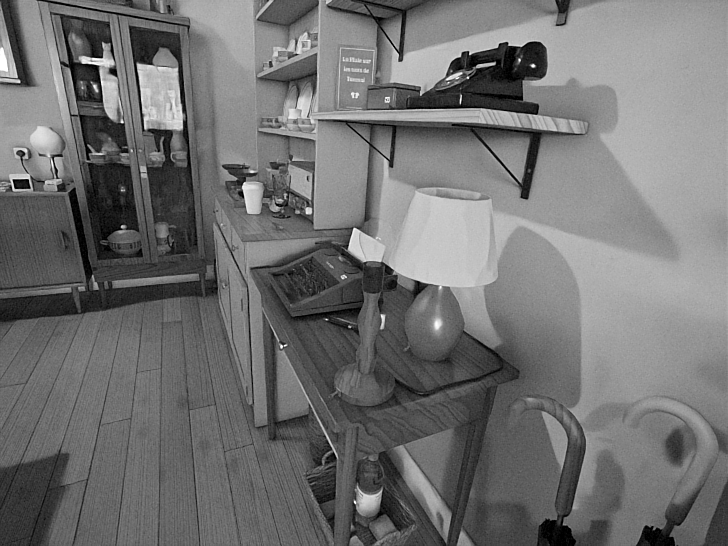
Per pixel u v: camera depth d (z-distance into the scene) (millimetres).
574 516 802
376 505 1218
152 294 2788
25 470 1366
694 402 588
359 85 1109
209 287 2978
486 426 935
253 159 2972
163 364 2011
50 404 1678
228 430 1614
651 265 624
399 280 1365
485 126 702
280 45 2132
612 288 686
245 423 1660
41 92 2307
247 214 1612
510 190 875
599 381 724
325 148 1358
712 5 526
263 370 1559
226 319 2154
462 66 788
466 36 951
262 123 2170
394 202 1344
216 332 2357
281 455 1512
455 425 881
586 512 775
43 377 1842
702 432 539
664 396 625
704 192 553
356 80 1105
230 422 1659
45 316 2382
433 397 765
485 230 751
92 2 1980
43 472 1363
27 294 2612
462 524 1162
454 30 988
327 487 1353
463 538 1143
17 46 2188
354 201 1479
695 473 549
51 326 2278
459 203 725
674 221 590
